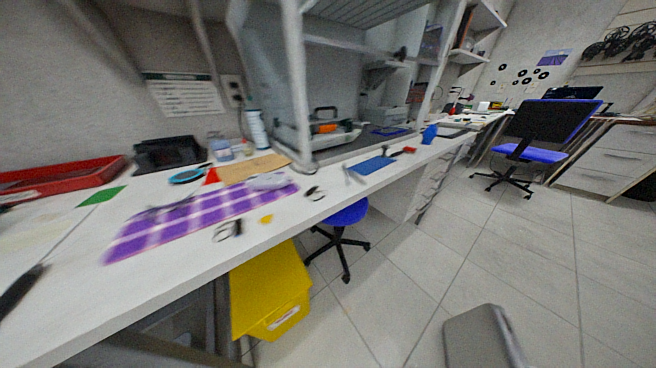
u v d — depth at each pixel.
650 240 1.083
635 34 1.343
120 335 0.217
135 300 0.165
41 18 0.360
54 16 0.368
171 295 0.179
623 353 0.626
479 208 1.418
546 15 1.676
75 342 0.143
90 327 0.147
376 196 0.996
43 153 0.441
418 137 0.740
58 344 0.137
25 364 0.128
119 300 0.166
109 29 0.397
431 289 0.844
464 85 2.049
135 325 0.585
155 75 0.494
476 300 0.795
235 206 0.298
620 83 1.495
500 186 1.734
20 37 0.356
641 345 0.644
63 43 0.388
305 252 1.060
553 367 0.598
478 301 0.791
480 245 1.077
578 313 0.740
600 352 0.629
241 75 0.625
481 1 1.046
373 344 0.664
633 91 1.461
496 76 2.103
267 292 0.533
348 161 0.495
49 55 0.385
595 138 1.361
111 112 0.478
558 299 0.791
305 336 0.690
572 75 1.665
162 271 0.193
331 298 0.817
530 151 1.455
